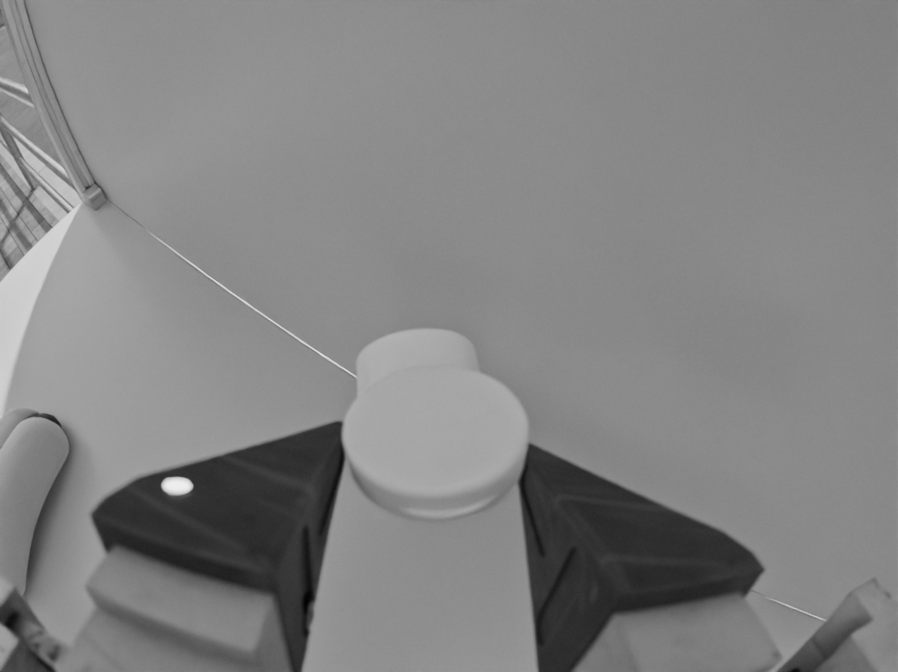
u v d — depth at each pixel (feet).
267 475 0.197
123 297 0.868
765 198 0.203
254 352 0.840
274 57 0.323
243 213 0.587
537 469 0.272
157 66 0.414
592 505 0.213
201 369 0.802
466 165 0.321
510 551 0.687
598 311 0.361
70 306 0.830
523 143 0.279
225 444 0.727
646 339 0.351
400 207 0.399
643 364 0.376
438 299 0.482
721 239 0.243
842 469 0.298
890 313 0.182
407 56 0.267
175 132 0.517
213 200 0.612
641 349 0.363
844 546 0.371
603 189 0.271
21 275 0.856
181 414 0.743
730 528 0.507
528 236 0.342
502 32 0.221
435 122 0.303
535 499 0.266
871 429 0.246
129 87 0.489
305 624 0.174
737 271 0.251
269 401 0.787
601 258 0.317
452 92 0.275
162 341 0.822
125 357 0.786
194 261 0.916
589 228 0.303
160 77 0.430
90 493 0.614
